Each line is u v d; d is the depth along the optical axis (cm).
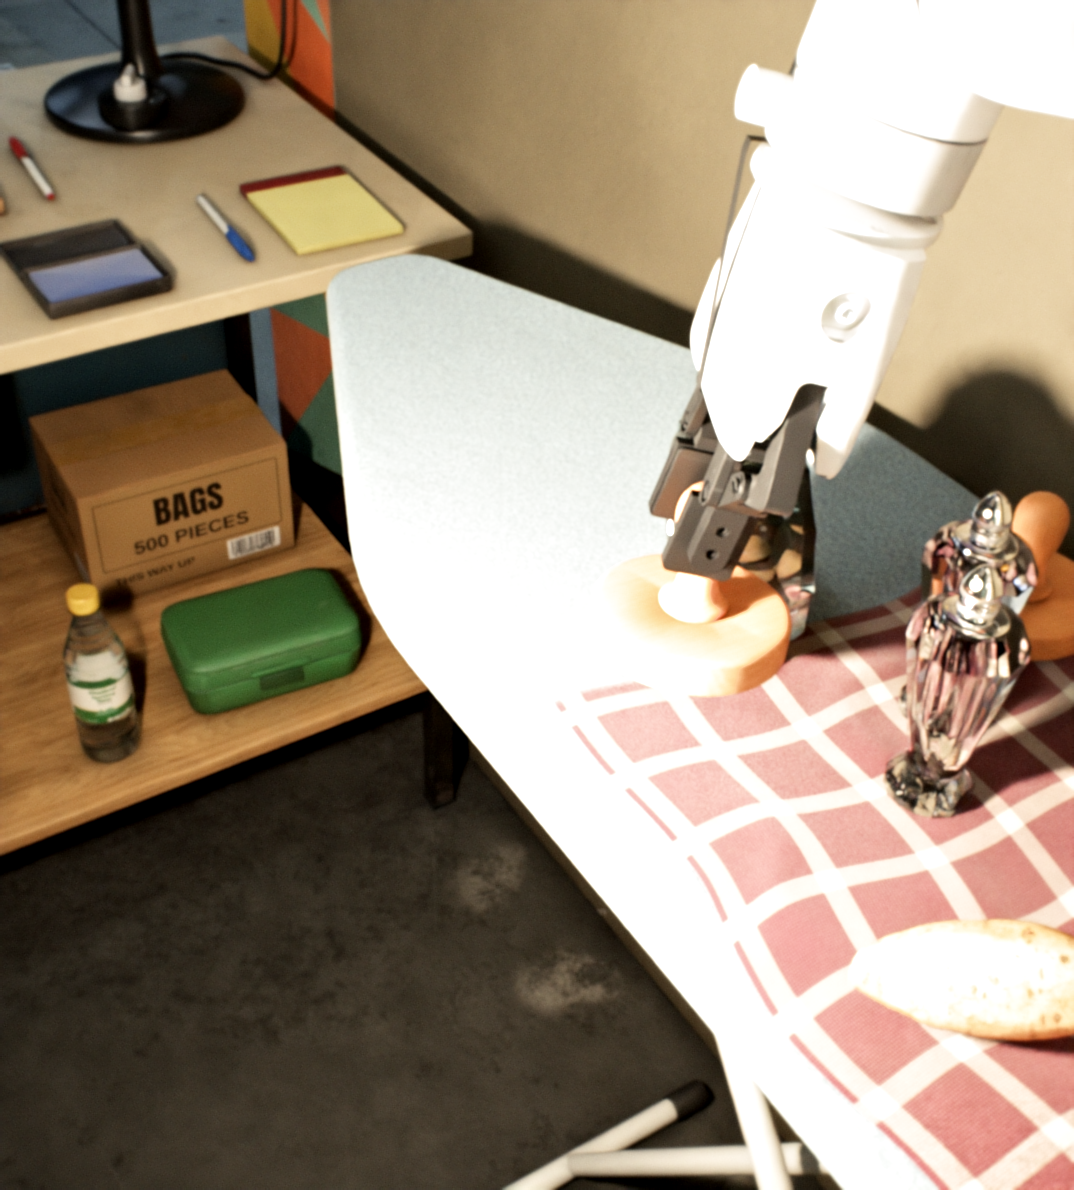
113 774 167.9
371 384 106.6
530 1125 160.9
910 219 57.4
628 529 94.5
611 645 68.1
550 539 93.5
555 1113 162.1
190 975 174.1
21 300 134.2
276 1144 158.2
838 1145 63.0
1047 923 71.6
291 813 193.7
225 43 184.3
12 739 171.5
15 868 185.3
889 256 55.3
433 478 98.0
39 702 176.3
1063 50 43.3
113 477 183.5
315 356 204.7
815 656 85.8
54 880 184.0
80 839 189.2
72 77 169.1
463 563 91.3
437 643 85.6
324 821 192.8
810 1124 64.1
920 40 51.3
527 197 145.1
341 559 198.8
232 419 194.1
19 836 160.8
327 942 178.3
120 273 135.7
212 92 166.4
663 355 111.0
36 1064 164.5
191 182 154.0
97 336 132.2
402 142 163.6
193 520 189.8
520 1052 167.7
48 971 173.9
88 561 185.3
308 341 205.1
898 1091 64.4
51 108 163.4
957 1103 64.1
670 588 69.7
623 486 98.1
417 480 97.8
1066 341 95.0
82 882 184.0
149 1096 162.0
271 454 190.3
